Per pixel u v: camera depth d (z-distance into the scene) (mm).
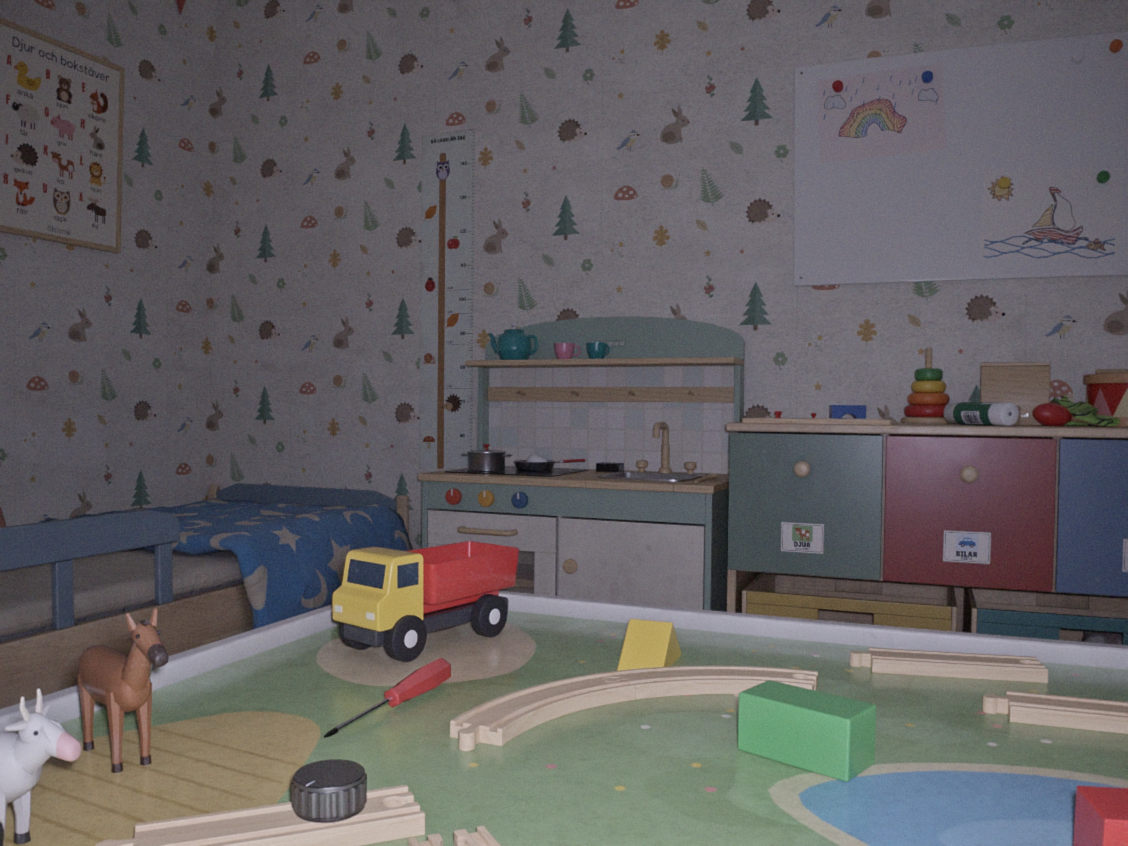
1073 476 1613
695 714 660
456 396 2614
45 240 2385
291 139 2831
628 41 2395
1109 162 1953
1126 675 747
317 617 889
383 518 2507
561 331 2452
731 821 485
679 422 2330
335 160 2767
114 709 533
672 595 1994
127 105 2624
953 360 2101
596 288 2443
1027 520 1644
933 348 2117
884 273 2146
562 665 785
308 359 2817
